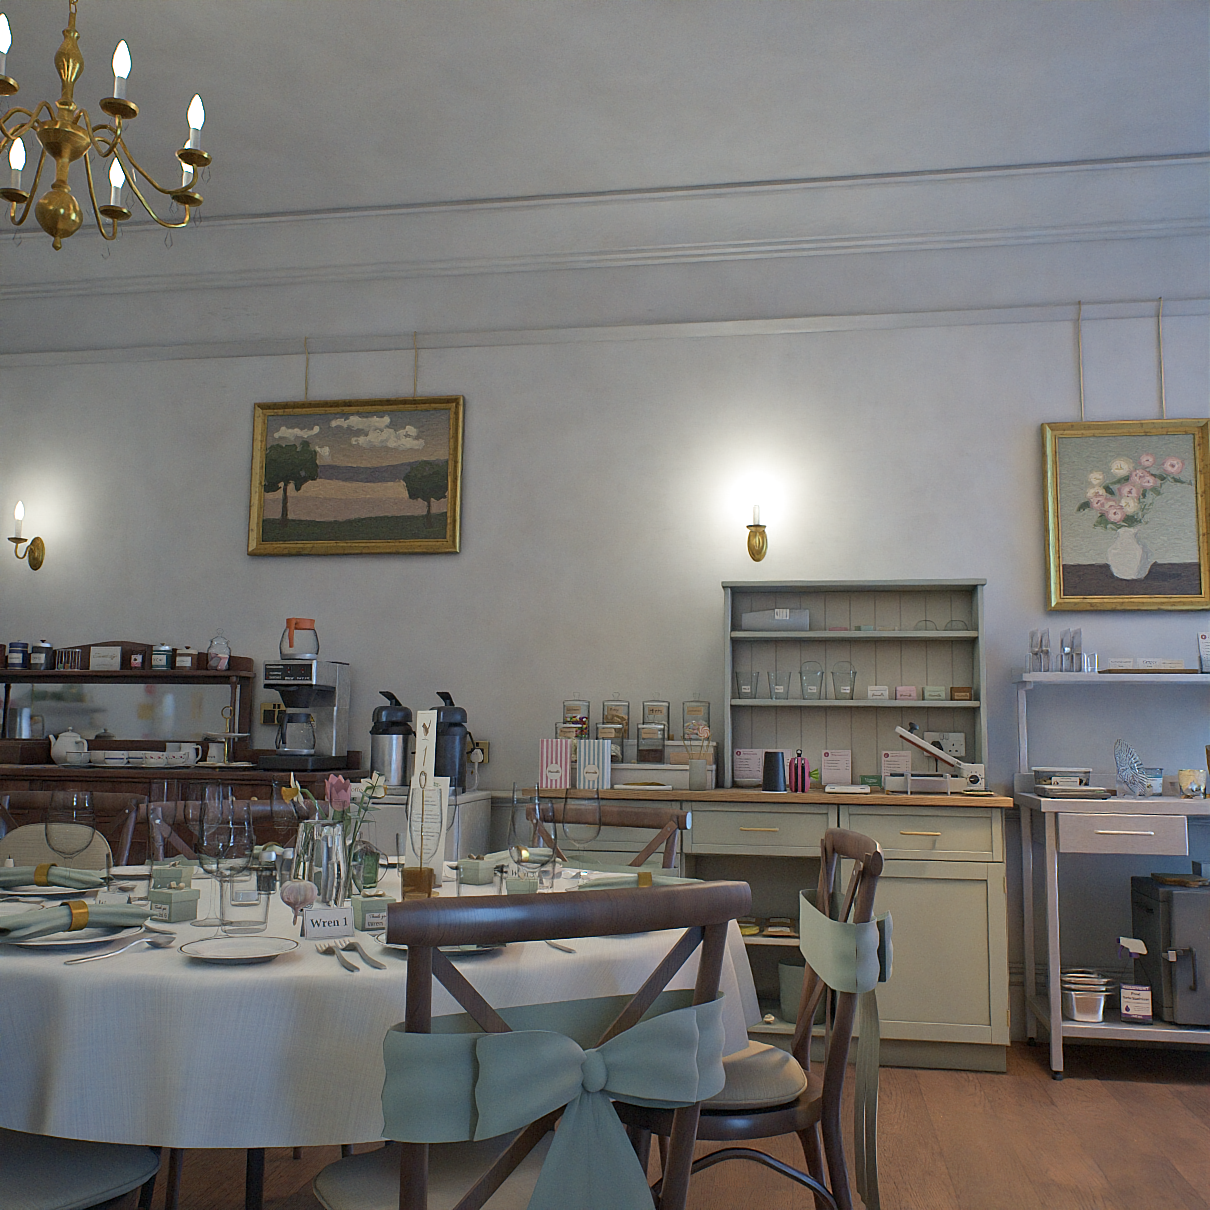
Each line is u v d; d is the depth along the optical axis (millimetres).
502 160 4437
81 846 3195
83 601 5074
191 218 4973
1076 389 4488
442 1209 1441
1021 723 4303
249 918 1944
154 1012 1472
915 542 4523
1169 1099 3565
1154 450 4392
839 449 4611
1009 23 3551
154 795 4336
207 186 4679
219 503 5021
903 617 4448
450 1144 1671
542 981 1581
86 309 5234
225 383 5080
